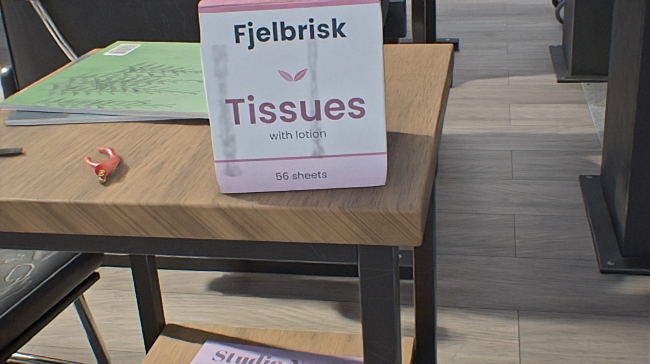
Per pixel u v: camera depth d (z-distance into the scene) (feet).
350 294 4.621
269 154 1.729
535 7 11.339
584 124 6.924
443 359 4.004
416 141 1.998
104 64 2.727
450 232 5.246
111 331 4.423
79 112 2.324
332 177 1.748
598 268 4.713
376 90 1.669
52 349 4.298
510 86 8.044
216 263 4.937
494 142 6.668
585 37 7.946
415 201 1.678
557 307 4.365
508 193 5.739
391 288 1.798
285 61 1.648
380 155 1.725
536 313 4.325
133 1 4.157
